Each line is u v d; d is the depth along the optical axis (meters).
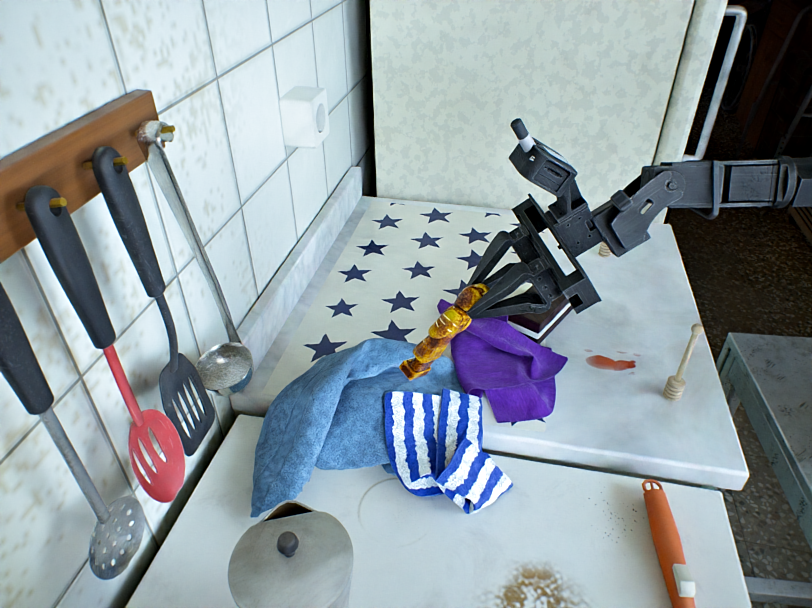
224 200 0.662
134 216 0.435
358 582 0.547
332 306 0.860
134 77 0.488
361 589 0.541
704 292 2.404
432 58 0.998
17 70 0.377
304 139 0.797
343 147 1.072
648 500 0.596
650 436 0.662
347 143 1.093
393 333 0.809
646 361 0.763
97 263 0.471
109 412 0.508
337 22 0.960
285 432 0.649
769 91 3.382
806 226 2.649
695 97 0.952
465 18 0.952
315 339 0.799
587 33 0.928
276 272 0.834
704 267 2.555
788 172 0.506
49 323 0.429
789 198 0.512
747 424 1.831
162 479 0.522
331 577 0.394
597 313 0.846
